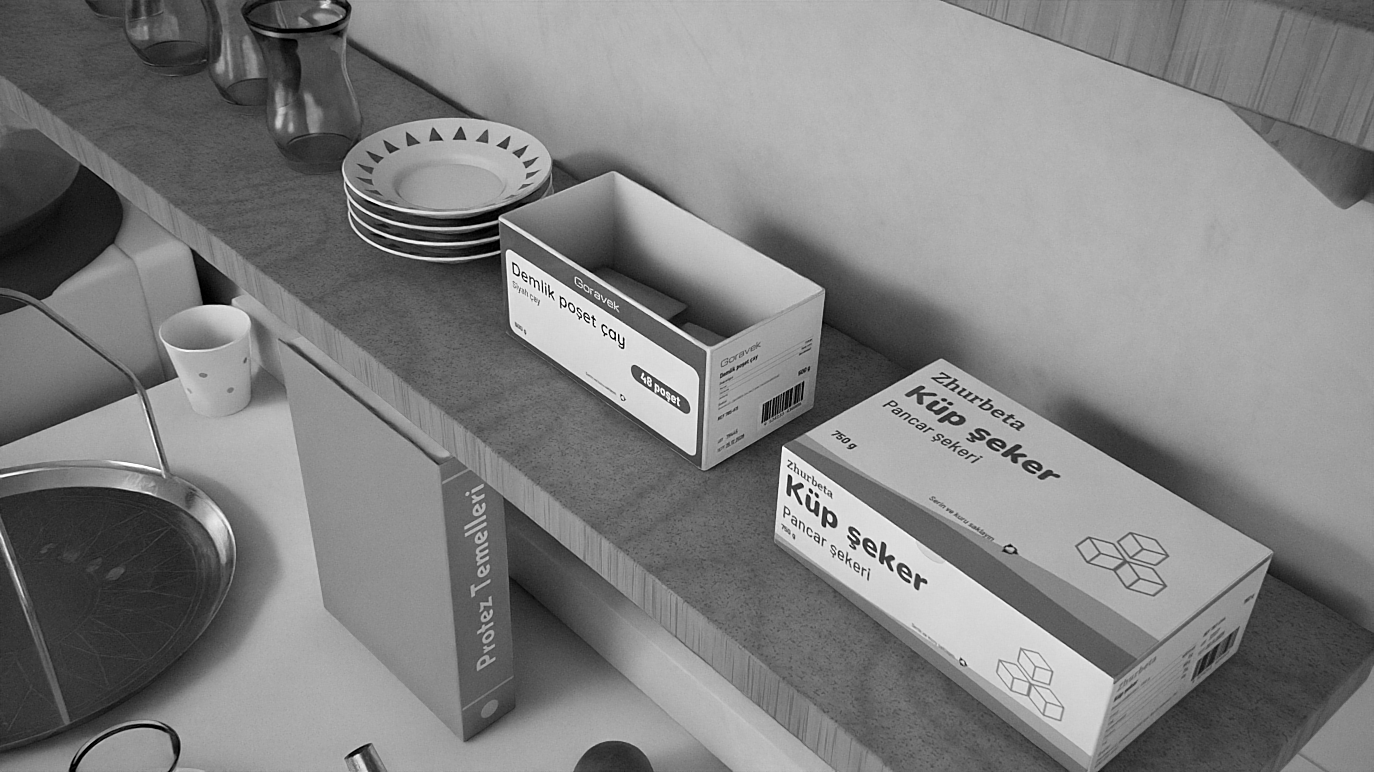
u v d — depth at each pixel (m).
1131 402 0.638
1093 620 0.499
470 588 0.919
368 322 0.727
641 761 0.932
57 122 0.895
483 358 0.705
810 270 0.761
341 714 1.014
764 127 0.742
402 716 1.013
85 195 1.374
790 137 0.731
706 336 0.690
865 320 0.744
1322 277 0.549
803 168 0.733
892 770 0.512
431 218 0.759
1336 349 0.557
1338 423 0.569
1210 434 0.614
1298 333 0.565
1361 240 0.533
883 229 0.708
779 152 0.741
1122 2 0.337
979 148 0.643
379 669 1.047
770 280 0.665
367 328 0.723
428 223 0.753
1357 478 0.573
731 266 0.683
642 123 0.818
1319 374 0.566
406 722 1.009
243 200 0.821
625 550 0.597
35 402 1.306
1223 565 0.525
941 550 0.524
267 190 0.832
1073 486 0.557
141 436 1.255
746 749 0.956
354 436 0.917
